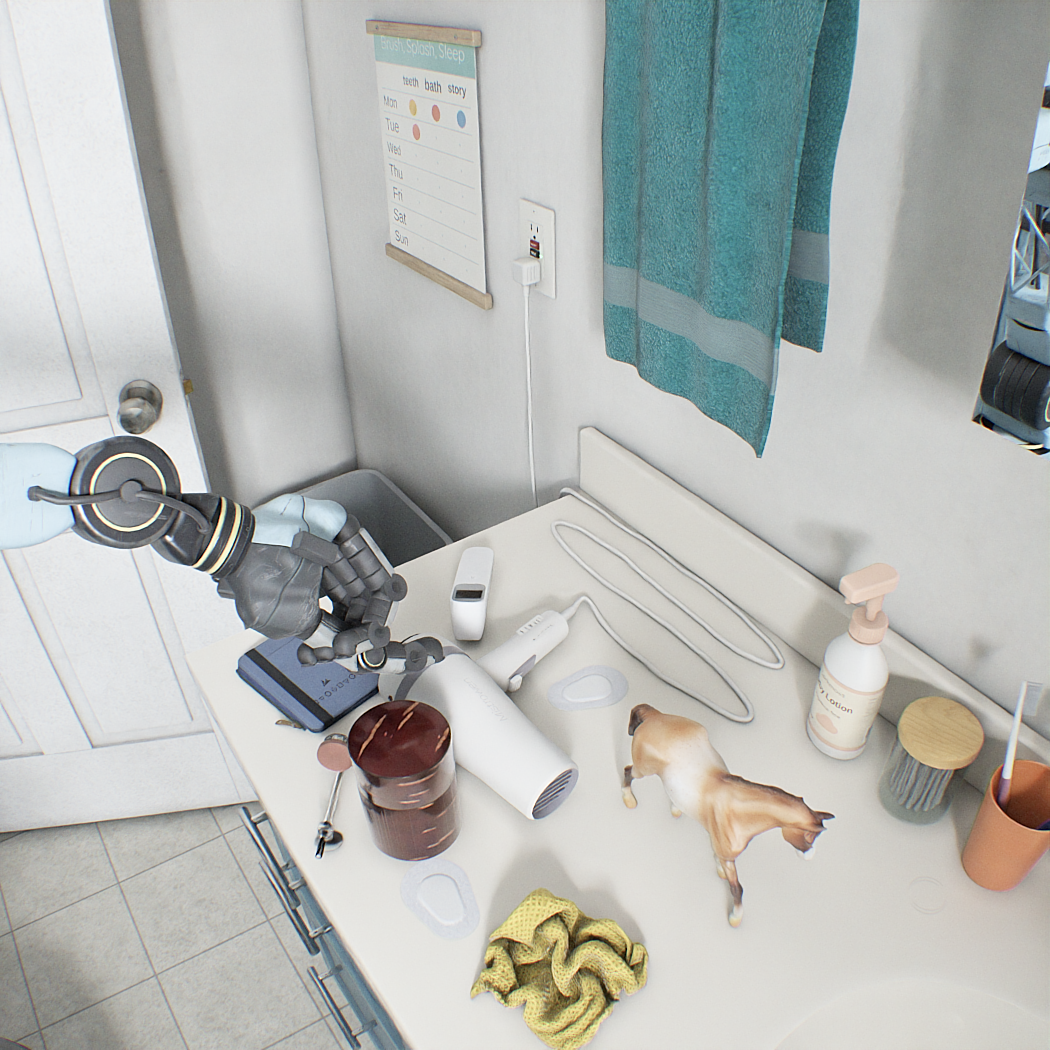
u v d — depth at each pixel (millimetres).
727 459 952
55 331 1152
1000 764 738
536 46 949
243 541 664
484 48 1030
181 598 1452
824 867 722
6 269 1086
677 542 1044
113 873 1638
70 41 945
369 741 700
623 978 635
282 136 1505
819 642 896
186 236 1498
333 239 1634
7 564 1344
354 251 1572
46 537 576
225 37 1358
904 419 736
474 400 1391
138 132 1359
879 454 774
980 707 742
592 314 1058
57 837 1701
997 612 718
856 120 660
